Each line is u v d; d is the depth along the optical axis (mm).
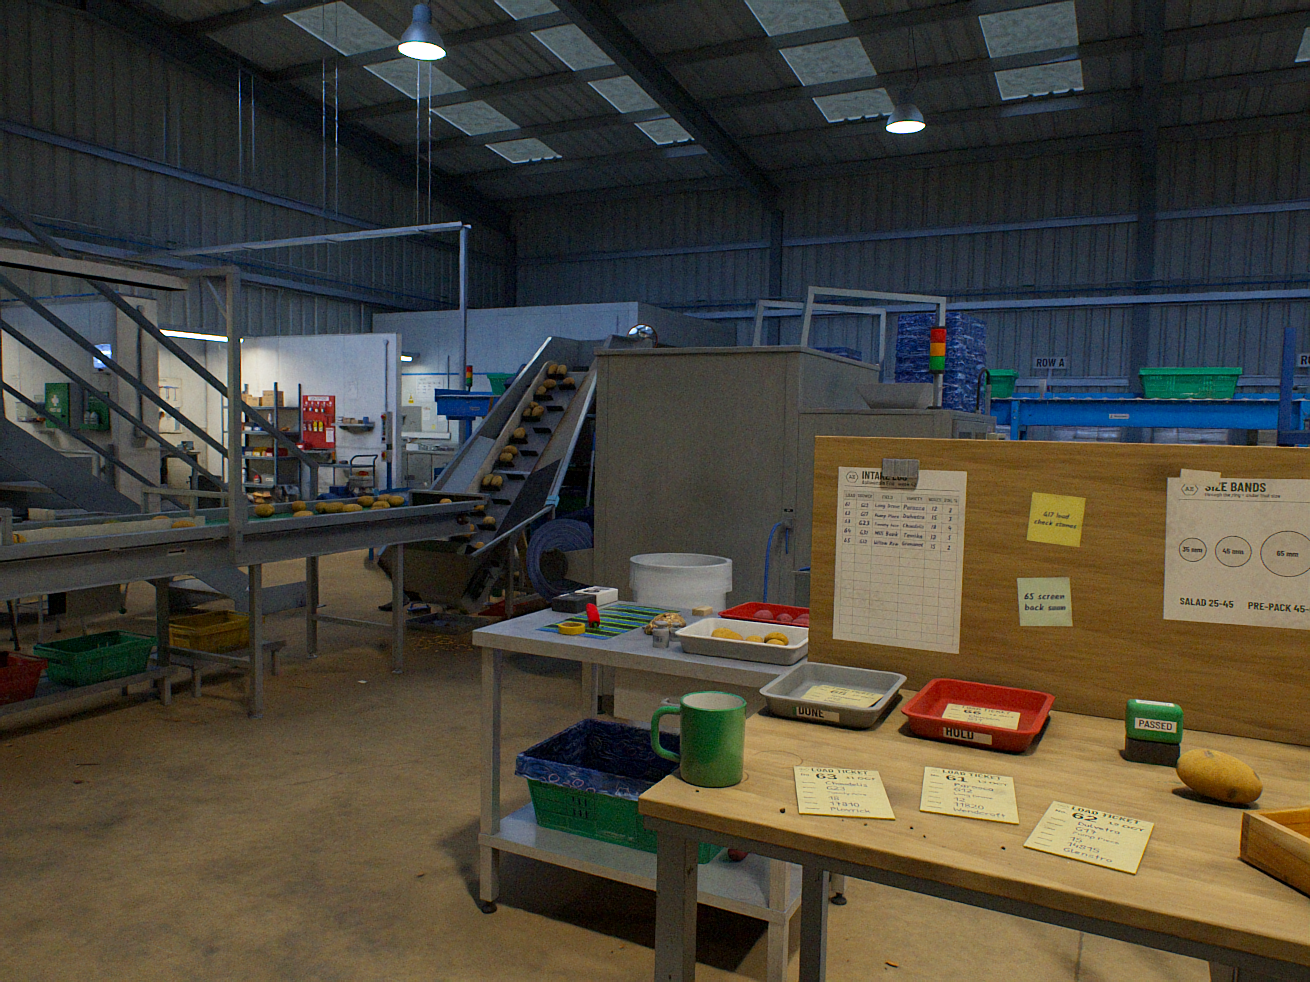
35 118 11023
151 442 8774
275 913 2574
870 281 15848
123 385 8505
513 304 19041
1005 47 11574
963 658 1550
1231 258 13514
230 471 4010
